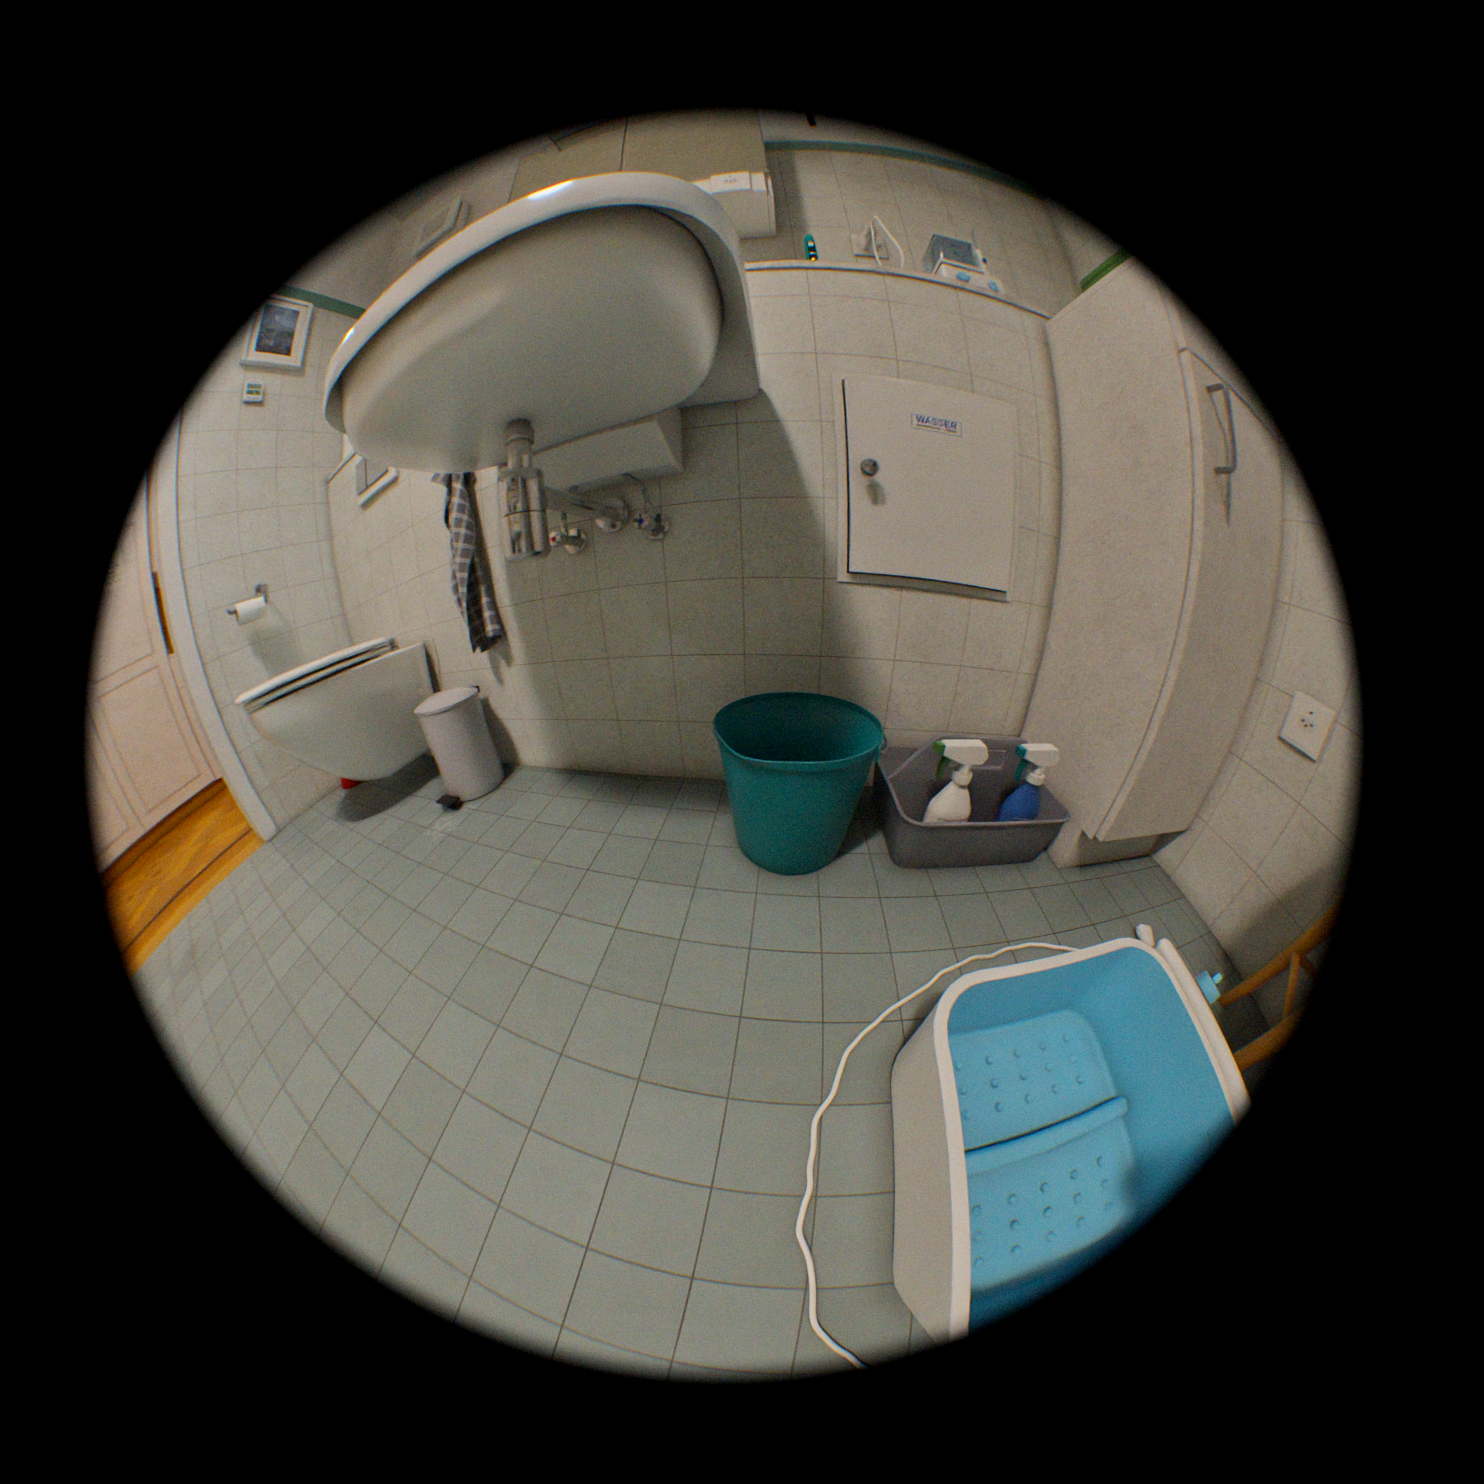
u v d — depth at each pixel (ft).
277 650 1.665
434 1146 0.426
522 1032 0.946
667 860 1.880
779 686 2.196
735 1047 0.966
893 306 0.847
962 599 1.703
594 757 2.728
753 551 1.817
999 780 1.706
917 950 1.243
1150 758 0.881
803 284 0.867
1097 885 1.245
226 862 1.125
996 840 1.477
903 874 1.659
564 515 1.704
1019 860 1.542
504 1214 0.302
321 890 1.315
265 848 1.475
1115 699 1.086
